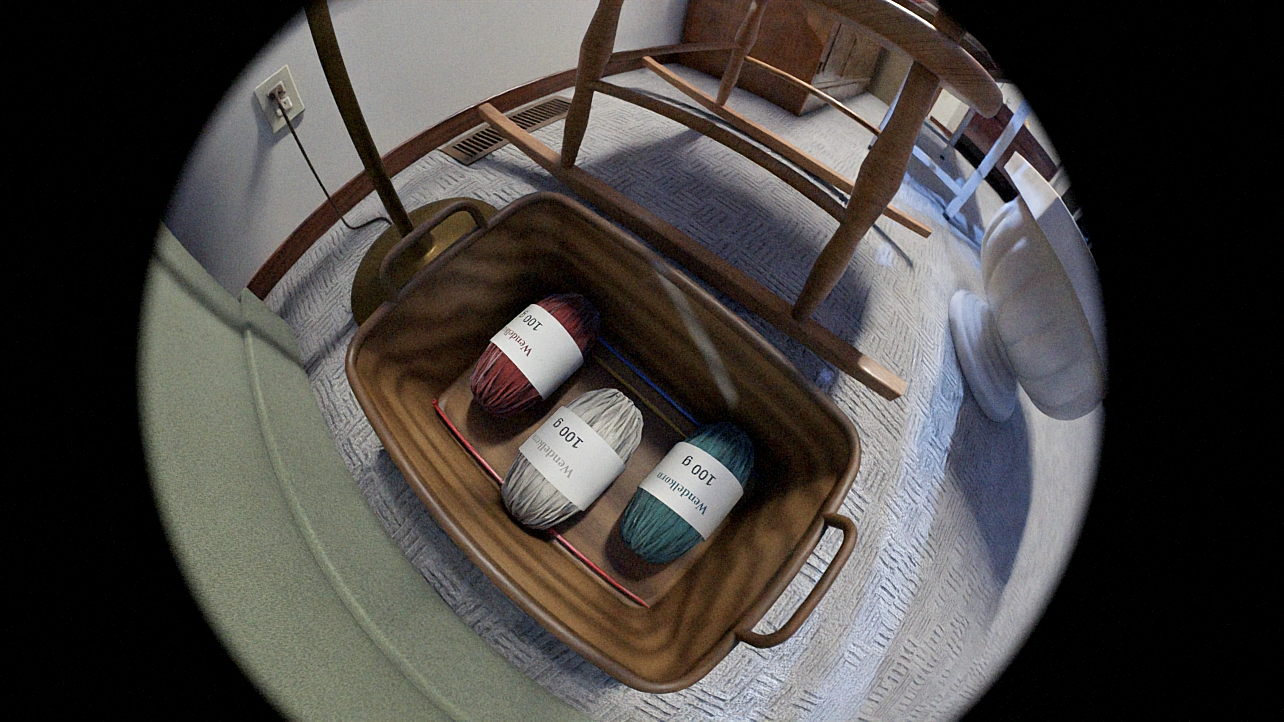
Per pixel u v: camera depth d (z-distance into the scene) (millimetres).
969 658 207
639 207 457
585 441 286
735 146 283
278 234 376
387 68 327
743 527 300
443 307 294
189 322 118
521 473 282
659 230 442
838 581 315
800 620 138
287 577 118
